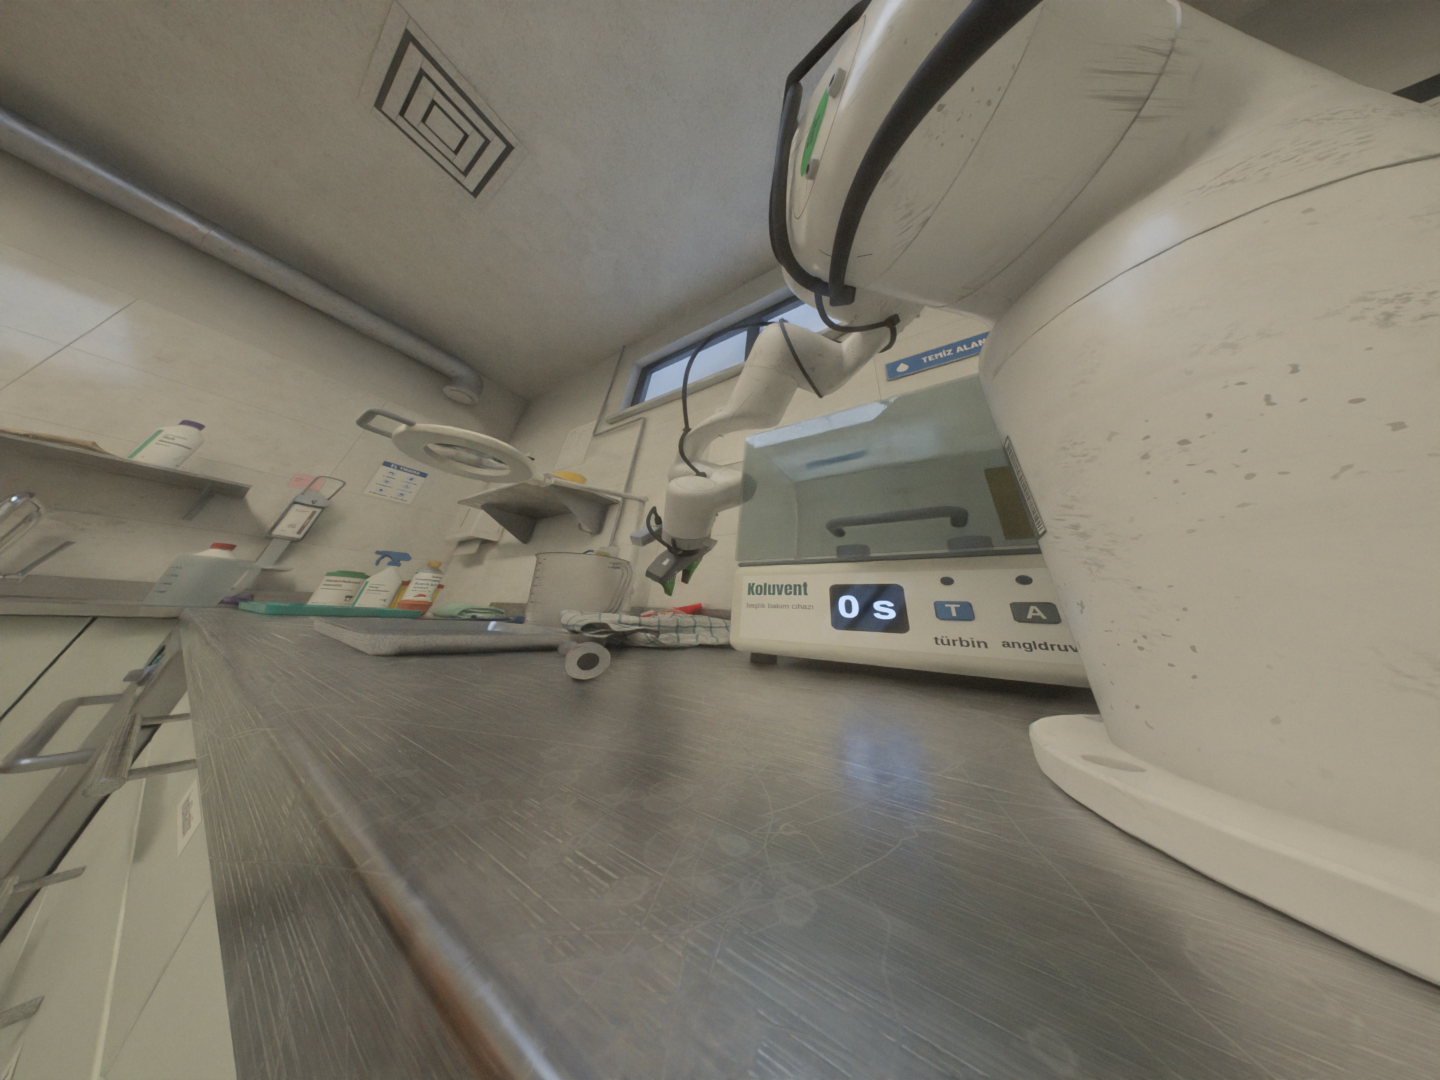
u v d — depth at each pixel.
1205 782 0.058
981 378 0.133
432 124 0.914
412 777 0.063
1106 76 0.092
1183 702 0.062
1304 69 0.095
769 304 1.228
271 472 1.228
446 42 0.790
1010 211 0.113
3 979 0.232
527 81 0.842
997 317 0.158
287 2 0.748
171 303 1.116
